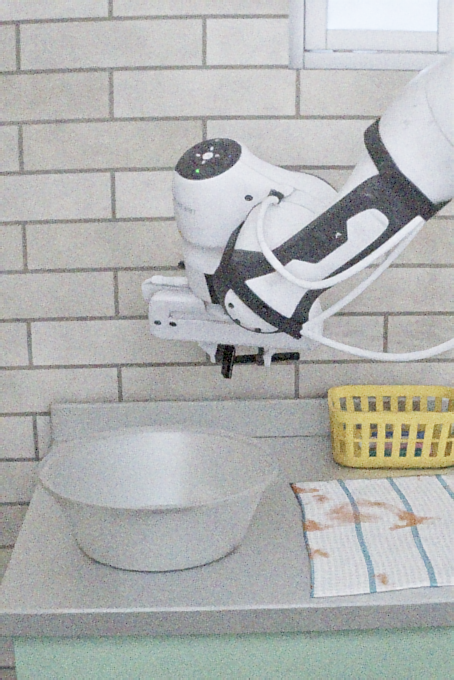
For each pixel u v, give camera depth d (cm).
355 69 150.3
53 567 119.7
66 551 123.5
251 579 117.9
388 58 150.1
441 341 158.3
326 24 150.0
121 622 111.8
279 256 110.4
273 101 146.2
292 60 149.1
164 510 112.9
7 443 157.4
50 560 121.3
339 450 147.6
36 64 141.9
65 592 114.4
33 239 149.0
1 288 150.7
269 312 114.1
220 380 157.3
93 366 155.1
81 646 114.7
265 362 142.3
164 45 142.7
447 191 104.1
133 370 155.8
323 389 159.0
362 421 145.0
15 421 156.5
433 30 151.4
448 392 155.0
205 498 134.2
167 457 135.4
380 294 155.5
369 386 155.6
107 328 153.7
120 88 143.9
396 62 150.3
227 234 121.5
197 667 116.5
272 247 112.2
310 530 129.0
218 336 138.2
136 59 143.0
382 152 102.6
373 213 104.4
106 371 155.5
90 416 155.6
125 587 115.7
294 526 130.6
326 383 158.7
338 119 147.7
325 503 136.3
